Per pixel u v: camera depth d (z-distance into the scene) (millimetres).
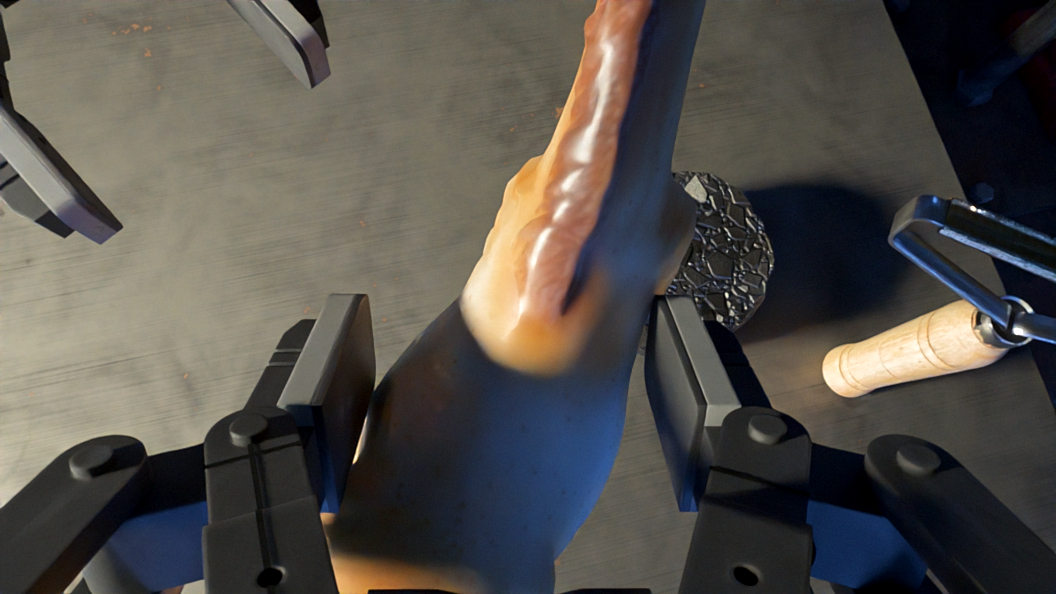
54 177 153
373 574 112
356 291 420
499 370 124
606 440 133
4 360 398
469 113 457
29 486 86
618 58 109
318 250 426
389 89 458
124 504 87
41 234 419
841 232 449
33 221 155
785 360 424
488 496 118
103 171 432
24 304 407
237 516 83
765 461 92
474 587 112
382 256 427
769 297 434
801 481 89
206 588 68
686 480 111
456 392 125
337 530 114
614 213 120
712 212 378
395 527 114
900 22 694
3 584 74
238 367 404
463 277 427
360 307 129
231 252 423
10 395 393
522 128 456
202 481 94
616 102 111
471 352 128
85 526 81
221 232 426
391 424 126
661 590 385
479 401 123
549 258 120
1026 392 427
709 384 109
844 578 97
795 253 443
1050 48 657
